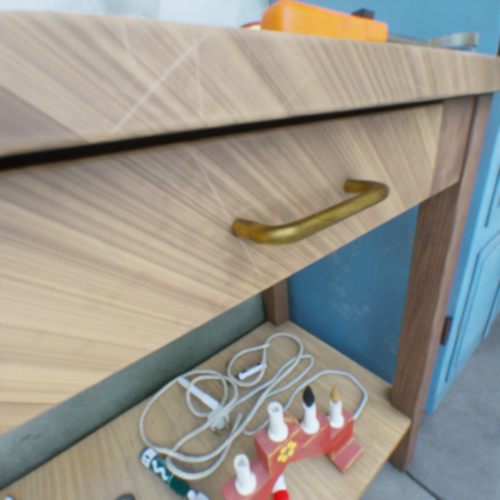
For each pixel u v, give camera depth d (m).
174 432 0.585
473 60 0.209
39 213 0.093
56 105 0.067
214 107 0.092
